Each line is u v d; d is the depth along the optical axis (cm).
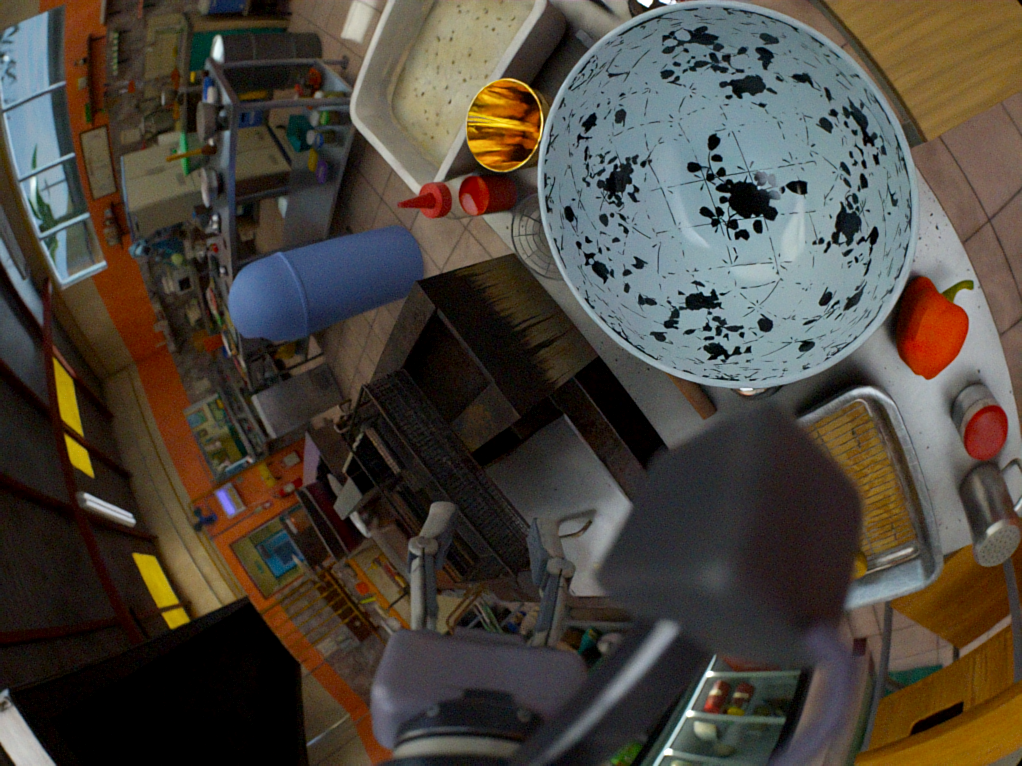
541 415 56.8
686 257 35.0
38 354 194.8
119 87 149.6
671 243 35.3
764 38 14.7
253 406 467.1
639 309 34.2
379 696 6.4
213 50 145.7
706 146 28.8
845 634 98.8
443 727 5.6
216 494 422.3
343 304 178.5
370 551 339.0
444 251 191.5
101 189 211.4
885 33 10.2
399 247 194.8
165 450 414.8
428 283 48.9
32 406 163.2
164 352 468.8
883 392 22.4
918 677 65.1
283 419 341.6
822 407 27.5
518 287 57.6
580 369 55.3
